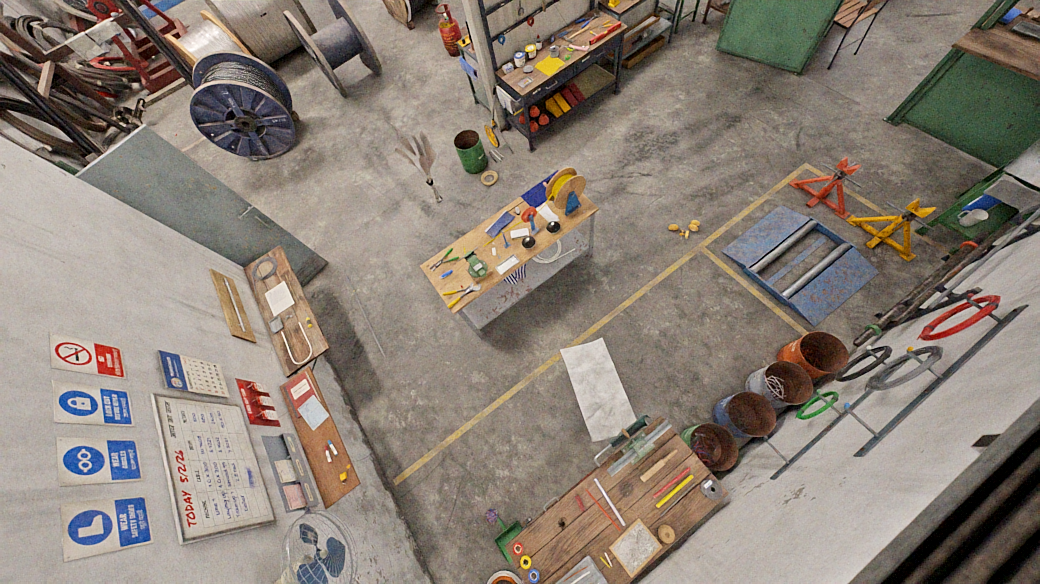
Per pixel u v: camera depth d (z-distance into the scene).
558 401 3.446
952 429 1.391
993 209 3.314
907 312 2.707
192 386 2.128
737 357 3.355
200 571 1.572
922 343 2.289
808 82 4.494
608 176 4.402
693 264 3.783
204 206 3.191
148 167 2.775
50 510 1.289
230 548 1.744
